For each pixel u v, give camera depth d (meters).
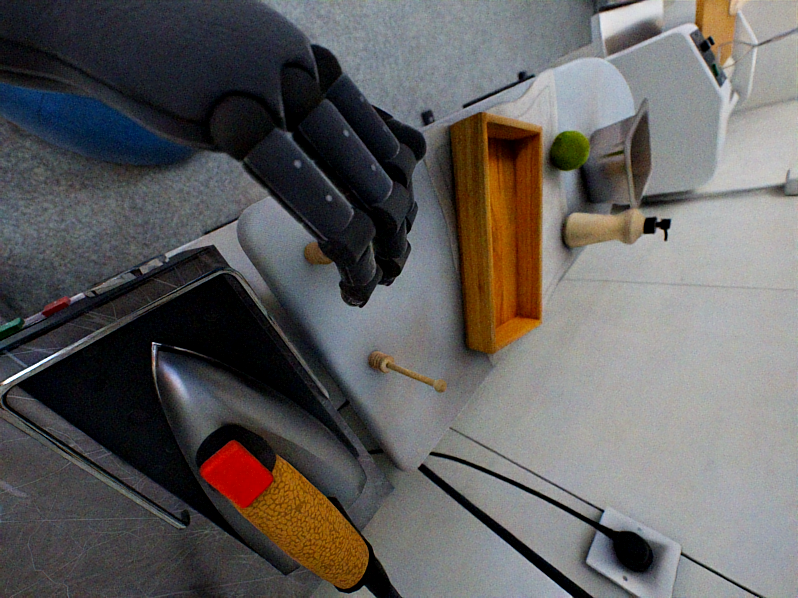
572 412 0.566
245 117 0.086
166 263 0.278
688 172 0.965
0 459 0.185
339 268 0.124
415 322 0.391
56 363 0.181
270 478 0.148
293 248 0.276
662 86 0.893
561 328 0.759
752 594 0.324
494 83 1.829
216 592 0.280
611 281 0.840
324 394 0.302
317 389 0.323
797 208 0.797
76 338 0.200
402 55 1.370
